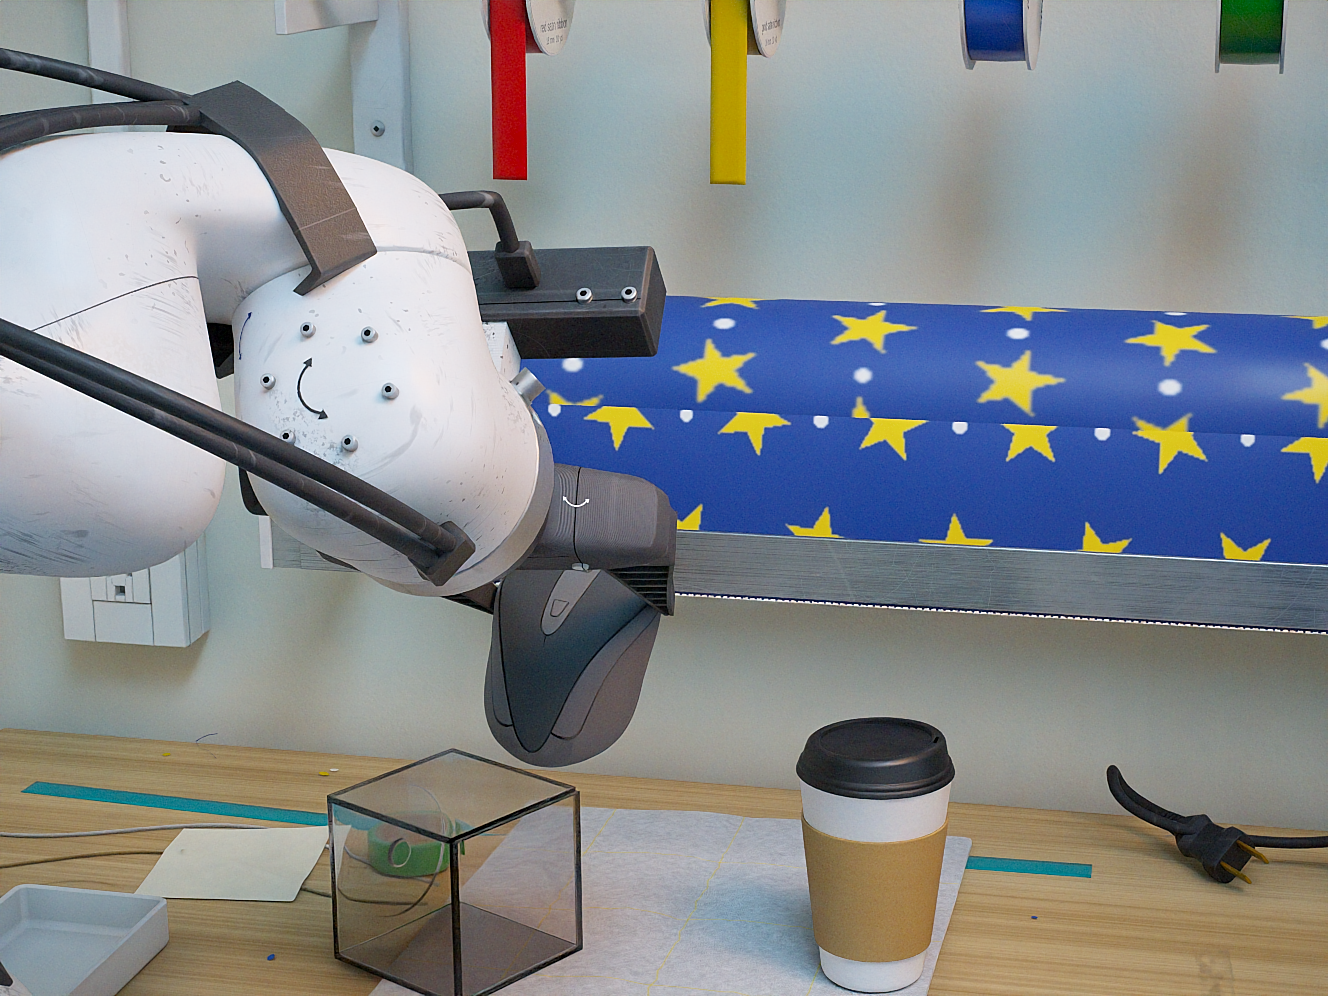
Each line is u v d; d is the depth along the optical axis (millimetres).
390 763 1303
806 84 1184
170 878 1153
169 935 1092
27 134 666
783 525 1086
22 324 634
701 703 1277
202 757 1314
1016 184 1172
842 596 1050
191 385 661
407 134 1227
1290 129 1137
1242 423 1031
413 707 1317
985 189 1177
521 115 1074
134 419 644
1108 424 1045
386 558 727
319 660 1323
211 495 670
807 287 1209
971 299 1191
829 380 1072
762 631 1259
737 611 1260
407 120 1226
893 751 1002
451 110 1229
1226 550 1043
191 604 1306
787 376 1076
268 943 1083
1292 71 1130
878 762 986
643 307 806
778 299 1115
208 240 694
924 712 1249
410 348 695
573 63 1209
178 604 1296
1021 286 1184
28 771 1296
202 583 1318
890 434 1067
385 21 1209
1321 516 1030
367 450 687
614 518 816
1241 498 1036
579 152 1219
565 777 1281
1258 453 1031
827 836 1000
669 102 1202
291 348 698
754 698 1269
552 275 820
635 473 1097
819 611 1249
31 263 646
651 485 824
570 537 811
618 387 1093
